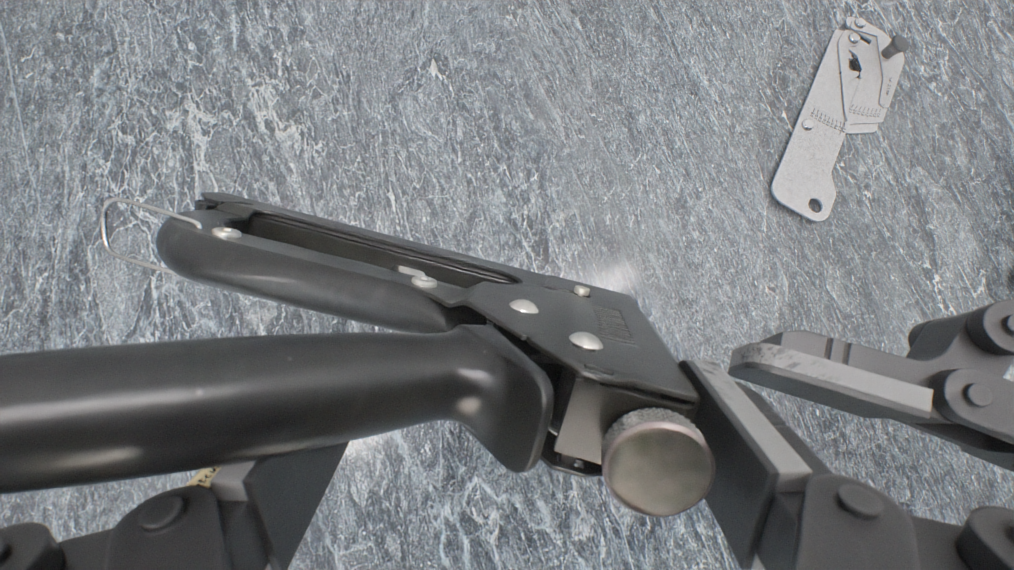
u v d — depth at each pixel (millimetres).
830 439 239
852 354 103
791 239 260
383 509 210
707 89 274
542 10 272
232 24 249
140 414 53
